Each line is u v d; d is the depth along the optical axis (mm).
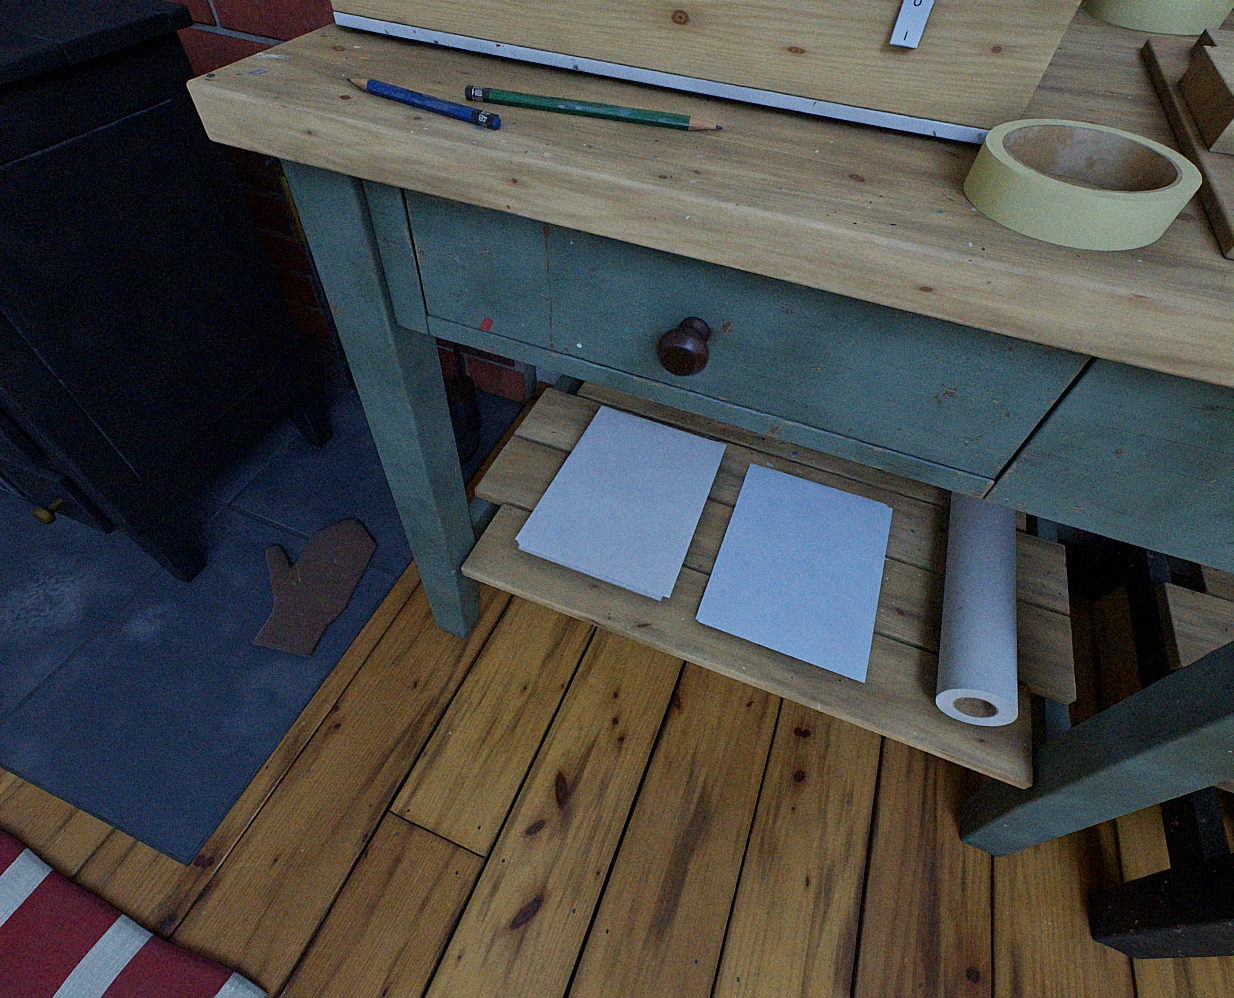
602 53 422
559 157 359
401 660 985
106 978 721
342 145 396
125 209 761
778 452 1023
